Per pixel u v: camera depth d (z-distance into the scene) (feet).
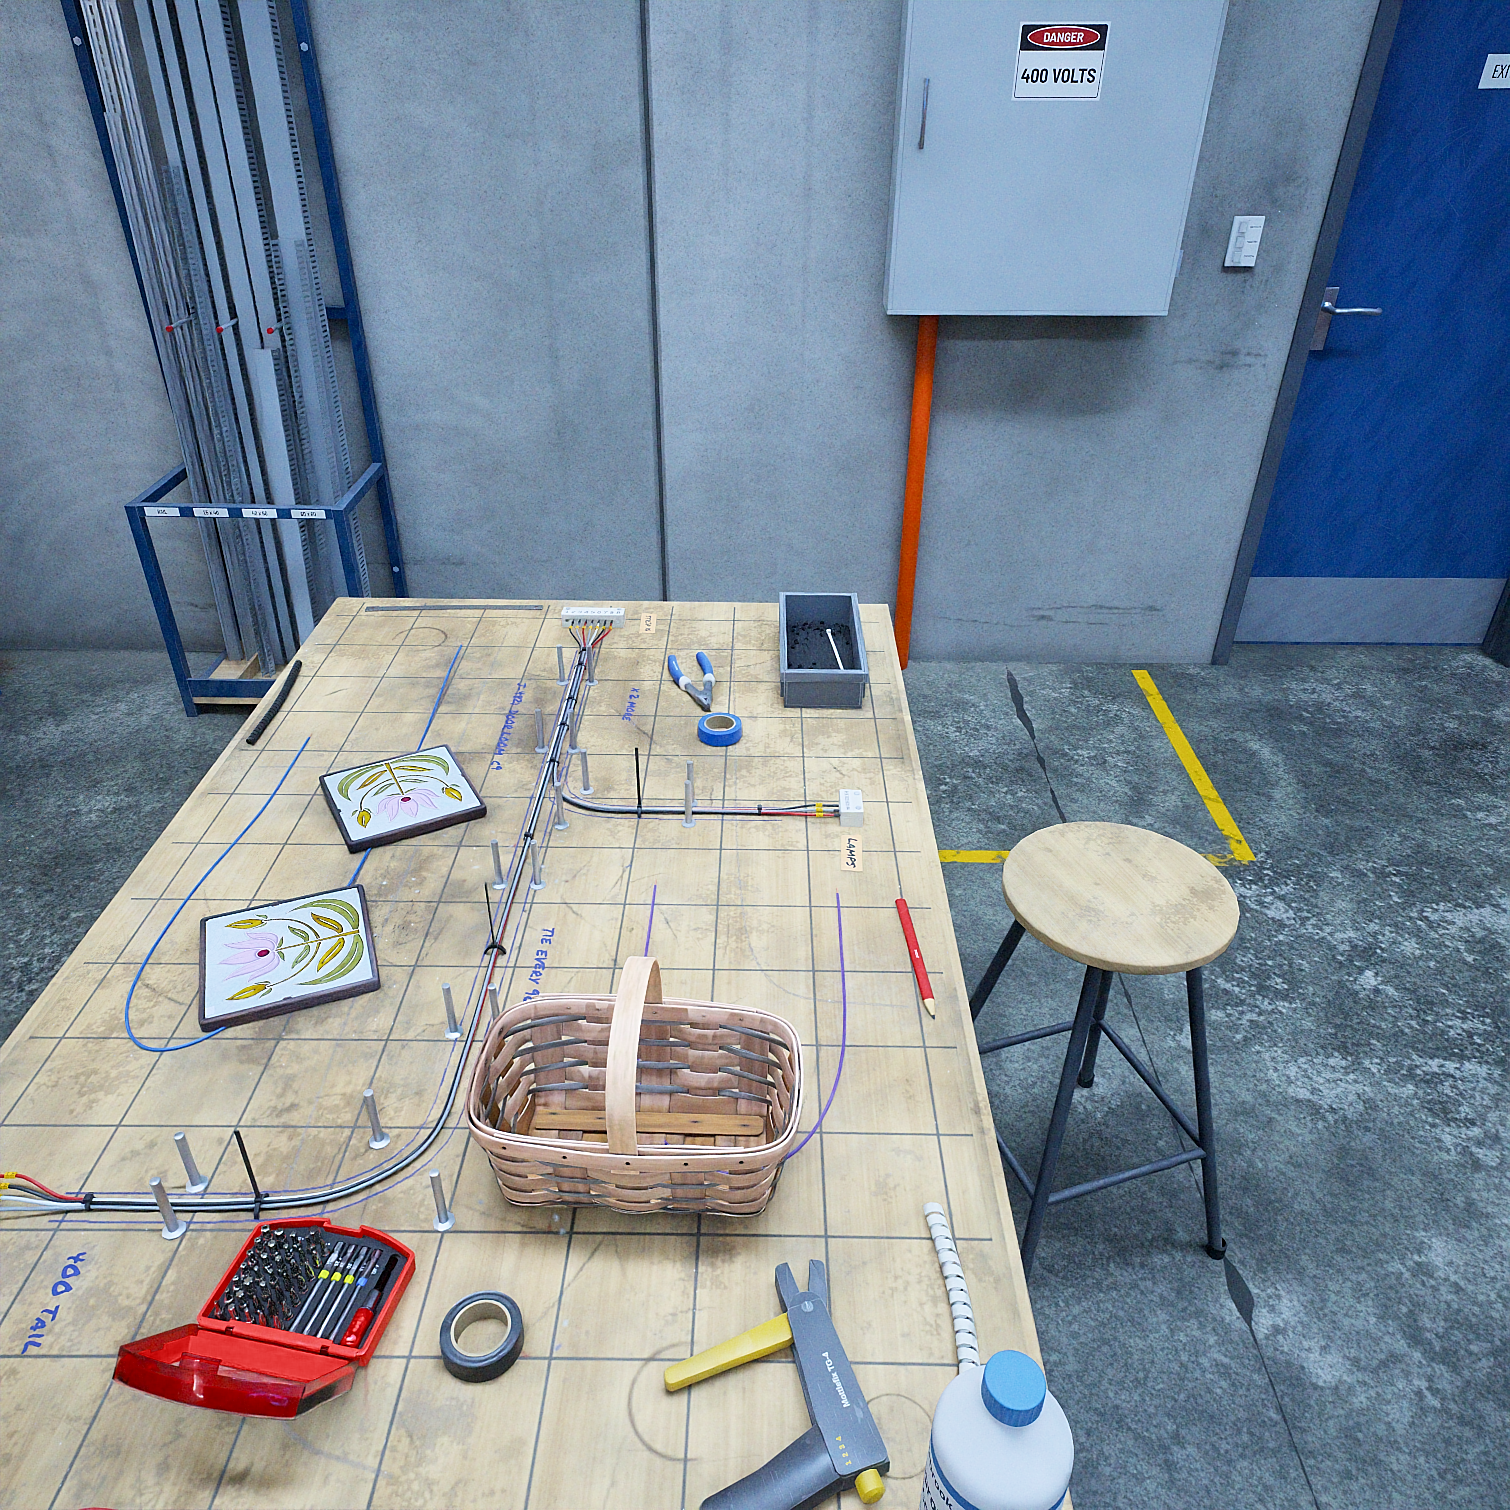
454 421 10.647
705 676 5.436
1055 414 10.545
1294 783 10.029
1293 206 9.628
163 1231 3.018
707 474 10.880
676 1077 3.326
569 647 5.796
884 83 9.191
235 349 9.893
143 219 9.563
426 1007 3.697
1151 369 10.327
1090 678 11.592
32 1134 3.283
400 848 4.397
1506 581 11.760
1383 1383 5.663
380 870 4.284
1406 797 9.862
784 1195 3.119
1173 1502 5.204
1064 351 10.252
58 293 10.116
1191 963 4.988
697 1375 2.665
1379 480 11.219
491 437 10.721
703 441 10.714
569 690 5.392
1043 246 9.377
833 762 4.922
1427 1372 5.713
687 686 5.383
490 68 9.173
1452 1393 5.631
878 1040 3.590
